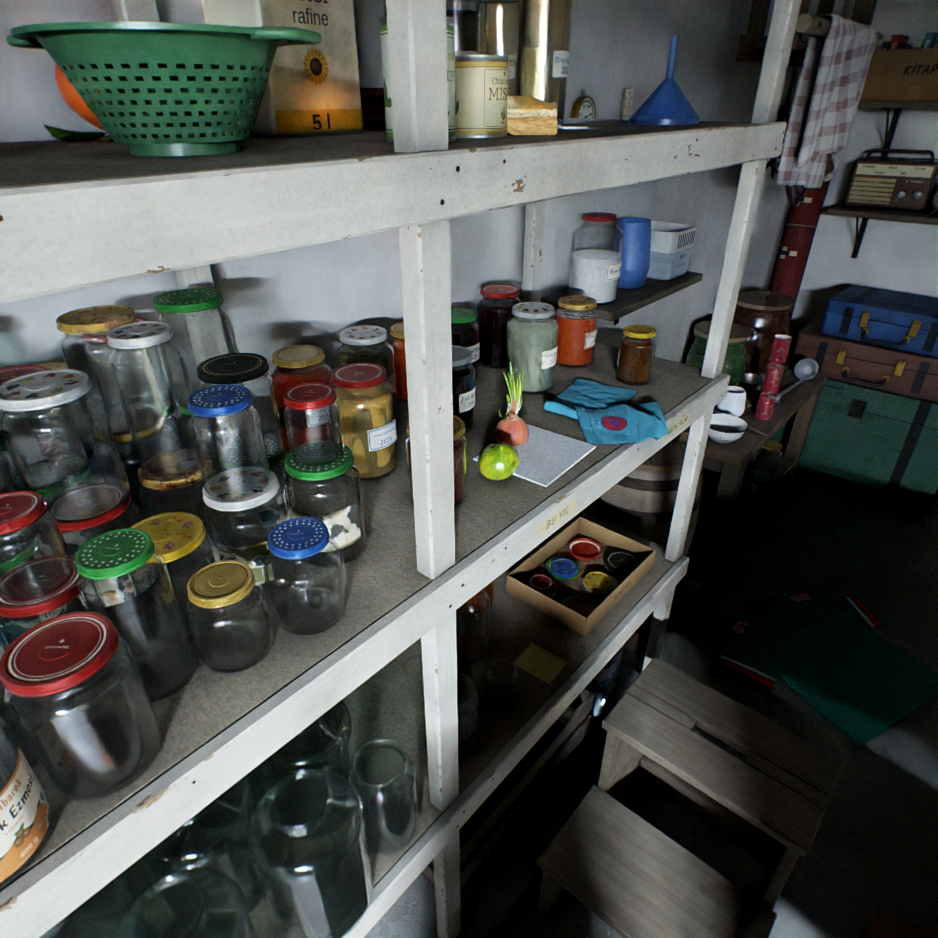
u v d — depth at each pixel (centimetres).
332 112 82.9
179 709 62.7
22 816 48.5
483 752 114.5
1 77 72.8
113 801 54.5
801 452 285.0
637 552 160.5
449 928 126.1
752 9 175.2
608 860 127.0
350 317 122.9
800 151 139.3
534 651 135.2
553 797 157.4
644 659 181.5
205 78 61.6
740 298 255.1
